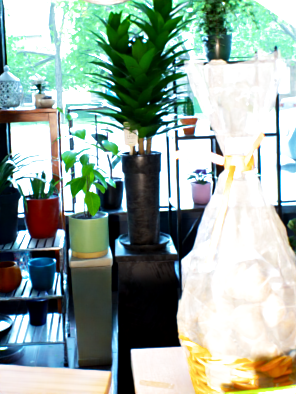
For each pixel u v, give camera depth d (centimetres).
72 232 224.1
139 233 186.1
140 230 185.9
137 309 182.5
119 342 182.9
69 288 309.5
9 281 225.4
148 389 71.4
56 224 237.2
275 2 39.2
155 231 187.1
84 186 236.3
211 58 265.3
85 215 228.2
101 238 222.6
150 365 77.7
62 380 67.8
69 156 217.1
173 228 308.2
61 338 226.8
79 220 221.1
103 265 220.9
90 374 69.0
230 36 263.9
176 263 287.8
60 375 69.1
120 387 183.0
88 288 222.1
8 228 229.0
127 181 186.7
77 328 223.5
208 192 268.0
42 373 69.8
